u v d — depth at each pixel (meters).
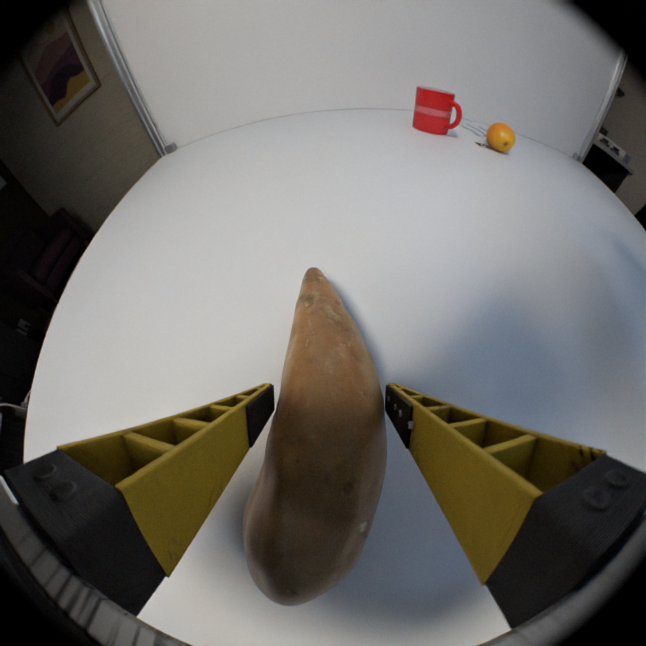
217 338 0.150
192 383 0.135
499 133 0.243
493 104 0.341
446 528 0.077
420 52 0.264
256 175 0.262
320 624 0.051
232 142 0.375
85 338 0.169
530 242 0.164
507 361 0.117
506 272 0.150
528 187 0.219
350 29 0.231
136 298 0.182
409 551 0.074
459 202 0.197
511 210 0.190
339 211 0.200
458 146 0.284
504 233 0.172
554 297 0.132
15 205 0.587
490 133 0.260
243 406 0.063
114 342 0.160
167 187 0.308
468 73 0.281
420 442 0.053
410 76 0.333
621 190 0.411
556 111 0.258
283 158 0.281
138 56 0.182
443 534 0.076
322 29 0.233
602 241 0.159
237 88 0.356
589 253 0.151
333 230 0.187
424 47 0.248
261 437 0.116
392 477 0.098
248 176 0.264
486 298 0.141
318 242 0.182
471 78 0.292
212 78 0.314
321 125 0.360
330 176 0.236
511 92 0.282
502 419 0.101
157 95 0.305
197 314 0.162
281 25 0.217
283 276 0.168
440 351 0.128
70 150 0.654
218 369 0.139
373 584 0.066
